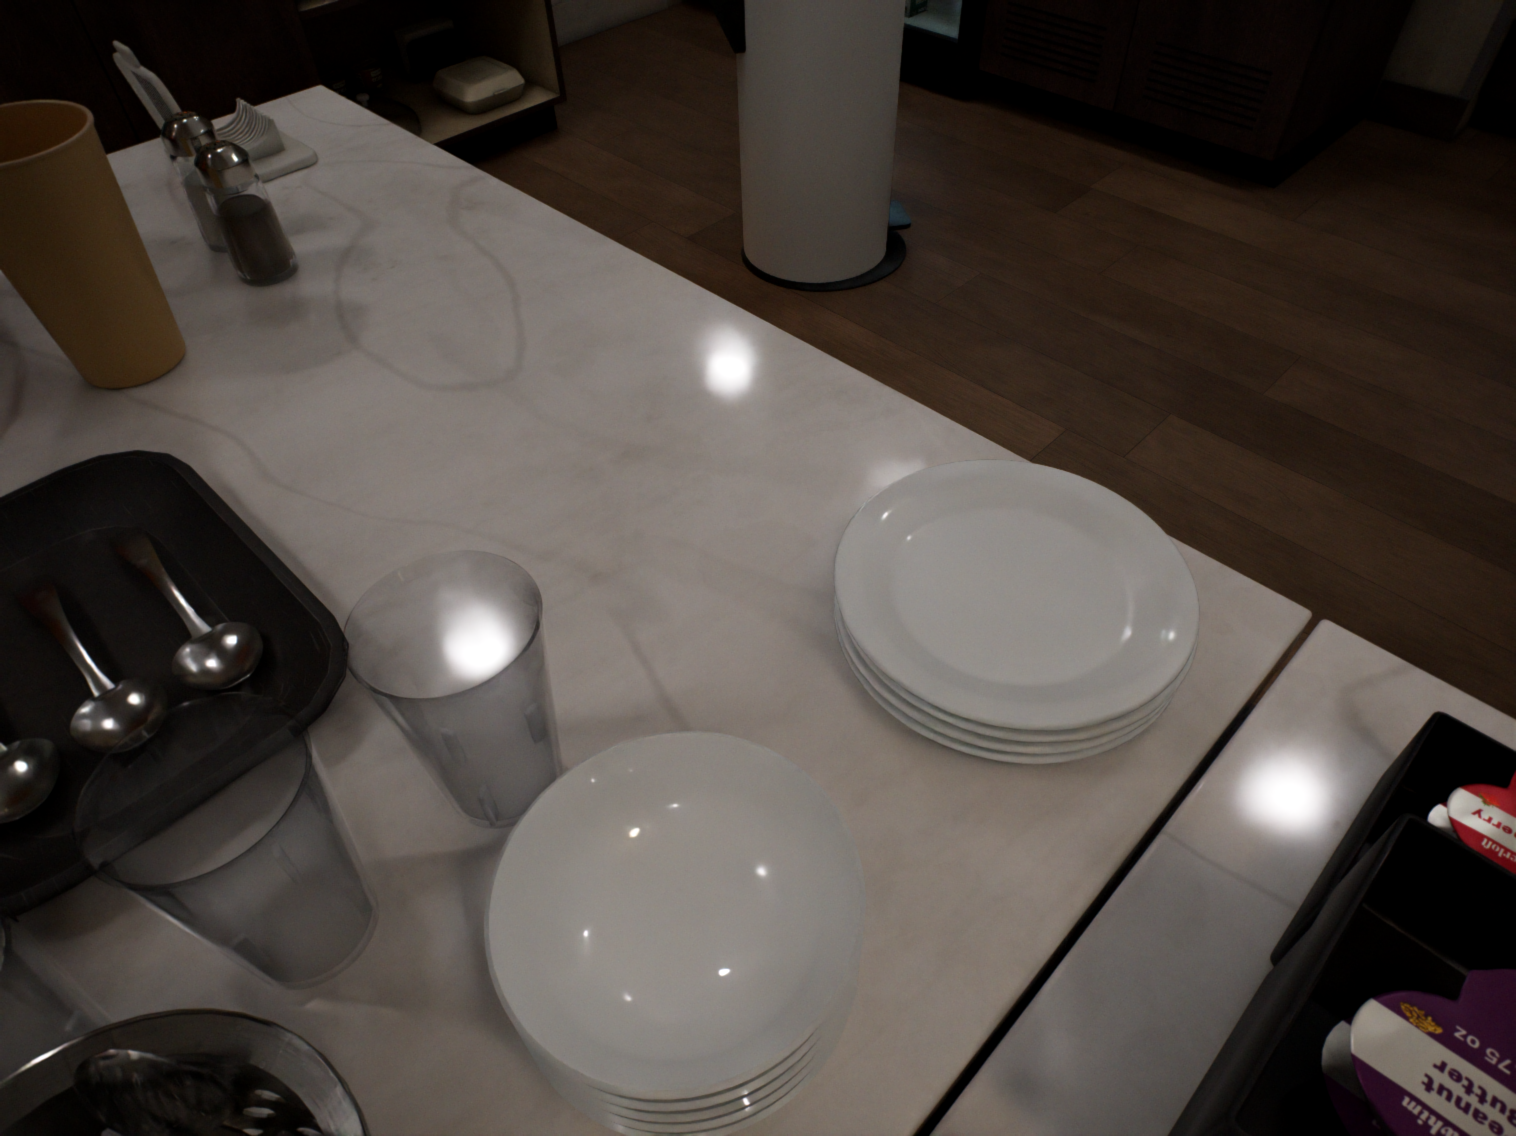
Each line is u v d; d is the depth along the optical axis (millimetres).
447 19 2861
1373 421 1932
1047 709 407
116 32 1966
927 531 490
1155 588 455
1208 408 1968
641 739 352
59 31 1901
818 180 2099
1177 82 2527
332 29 2823
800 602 504
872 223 2226
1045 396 2004
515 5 2712
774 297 2273
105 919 395
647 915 336
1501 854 351
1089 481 499
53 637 491
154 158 870
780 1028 291
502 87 2708
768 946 327
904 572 472
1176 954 379
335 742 451
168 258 751
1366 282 2273
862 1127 340
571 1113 345
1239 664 472
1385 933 308
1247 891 395
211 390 635
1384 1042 253
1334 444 1887
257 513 556
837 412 609
